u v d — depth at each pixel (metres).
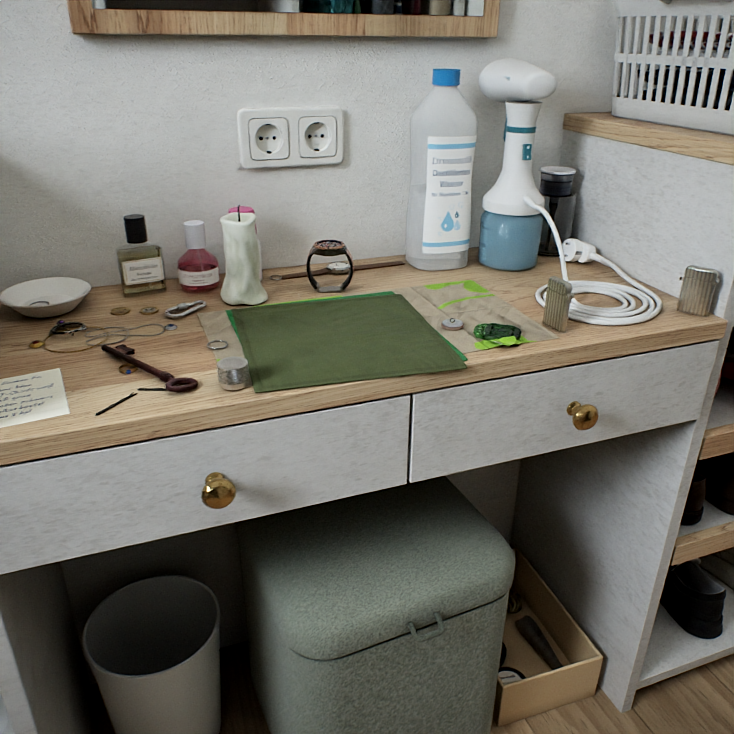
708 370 0.898
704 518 1.157
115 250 0.951
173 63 0.880
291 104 0.954
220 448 0.683
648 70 1.001
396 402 0.737
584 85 1.104
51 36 0.822
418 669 0.956
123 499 0.668
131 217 0.888
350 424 0.728
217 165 0.952
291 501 0.743
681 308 0.893
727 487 1.156
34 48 0.821
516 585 1.470
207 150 0.939
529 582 1.412
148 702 0.997
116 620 1.122
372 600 0.887
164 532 0.701
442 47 0.996
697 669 1.298
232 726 1.182
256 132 0.952
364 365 0.735
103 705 1.216
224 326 0.833
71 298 0.893
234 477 0.703
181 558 1.209
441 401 0.759
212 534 1.211
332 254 0.911
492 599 0.957
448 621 0.940
